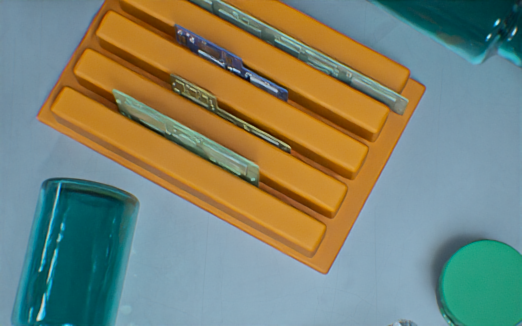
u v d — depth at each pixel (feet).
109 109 2.434
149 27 2.545
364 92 2.460
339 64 2.405
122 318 2.457
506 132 2.531
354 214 2.478
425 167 2.517
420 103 2.541
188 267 2.476
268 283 2.471
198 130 2.426
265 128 2.450
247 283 2.471
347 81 2.467
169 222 2.492
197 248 2.483
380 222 2.496
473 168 2.517
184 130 2.337
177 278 2.472
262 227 2.409
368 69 2.451
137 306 2.461
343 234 2.471
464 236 2.492
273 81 2.457
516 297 2.360
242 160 2.319
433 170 2.516
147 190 2.504
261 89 2.445
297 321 2.458
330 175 2.492
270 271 2.476
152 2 2.473
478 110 2.539
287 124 2.429
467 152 2.523
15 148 2.517
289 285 2.471
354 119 2.434
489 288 2.363
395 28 2.570
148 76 2.526
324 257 2.462
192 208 2.498
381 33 2.567
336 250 2.465
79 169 2.510
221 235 2.488
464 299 2.358
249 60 2.452
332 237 2.469
